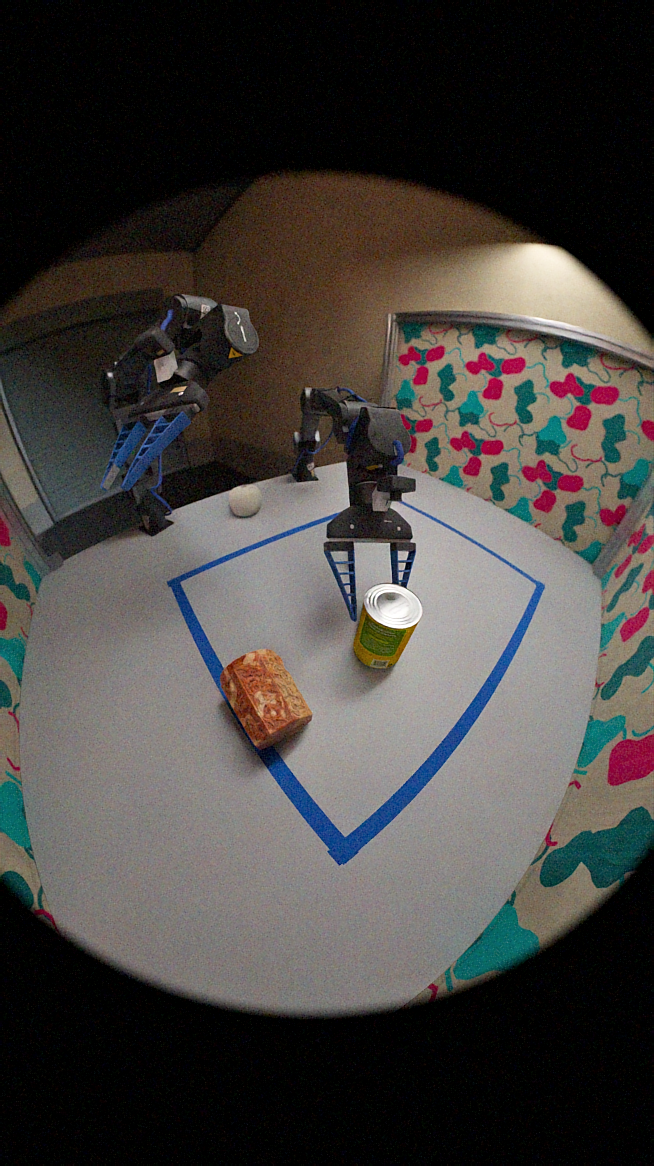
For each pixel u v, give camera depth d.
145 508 0.560
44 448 1.898
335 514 0.666
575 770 0.196
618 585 0.374
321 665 0.350
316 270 0.841
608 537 0.480
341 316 0.986
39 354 1.165
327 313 1.026
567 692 0.286
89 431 2.219
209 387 2.671
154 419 0.238
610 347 0.203
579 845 0.100
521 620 0.402
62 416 1.848
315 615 0.416
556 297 0.288
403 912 0.127
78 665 0.322
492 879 0.133
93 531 2.164
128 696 0.298
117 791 0.203
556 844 0.127
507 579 0.489
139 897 0.118
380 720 0.292
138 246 0.843
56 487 2.286
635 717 0.147
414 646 0.371
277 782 0.238
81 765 0.214
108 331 1.548
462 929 0.098
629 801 0.084
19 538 0.395
